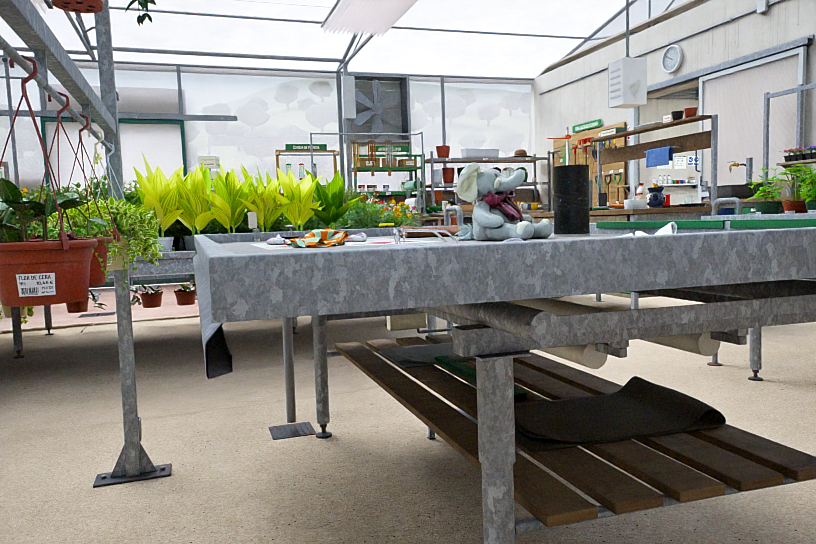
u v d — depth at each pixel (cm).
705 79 721.3
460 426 143.3
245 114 941.3
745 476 112.8
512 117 1071.4
